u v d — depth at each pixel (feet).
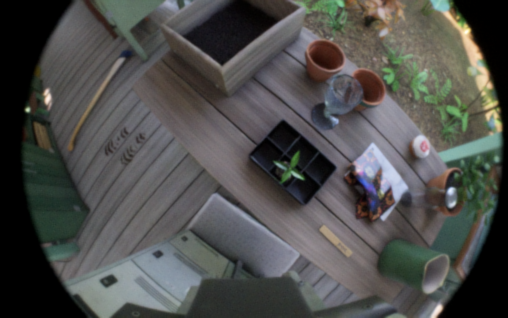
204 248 3.189
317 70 1.637
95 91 4.673
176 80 1.880
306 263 4.016
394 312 0.168
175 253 2.349
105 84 4.597
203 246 3.239
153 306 1.181
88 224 3.985
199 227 3.618
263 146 1.763
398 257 1.350
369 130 1.825
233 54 1.894
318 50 1.771
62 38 5.231
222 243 3.575
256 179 1.726
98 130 4.460
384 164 1.763
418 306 3.650
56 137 4.392
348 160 1.793
